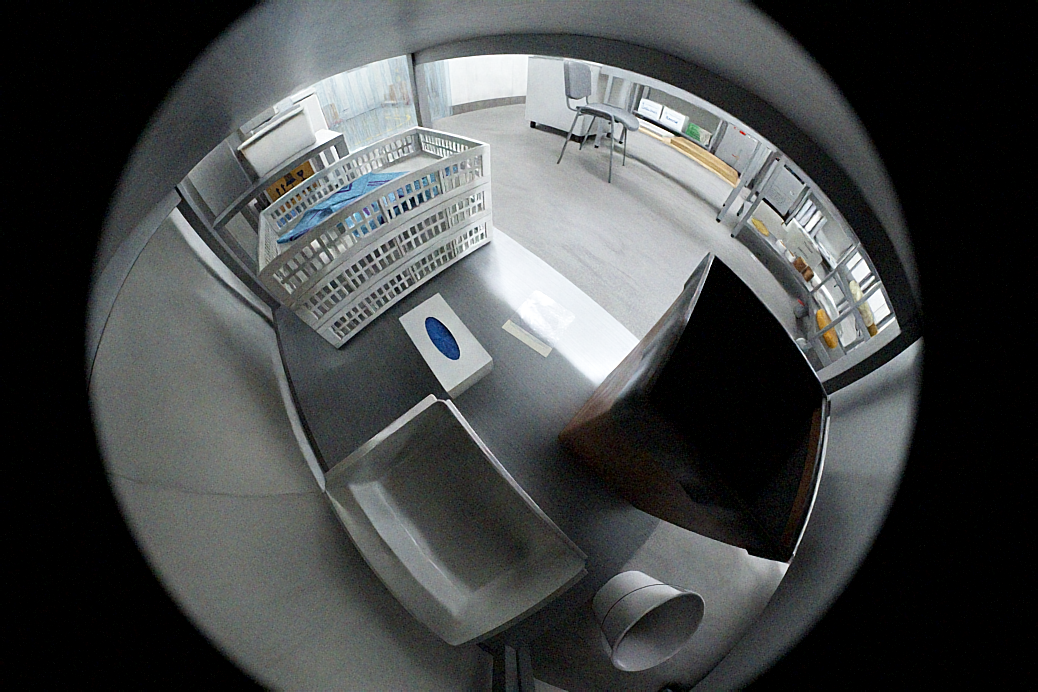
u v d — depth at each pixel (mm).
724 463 297
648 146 1994
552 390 560
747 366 262
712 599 348
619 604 343
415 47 264
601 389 443
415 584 282
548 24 128
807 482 104
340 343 584
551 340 617
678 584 427
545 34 190
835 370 148
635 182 1432
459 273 714
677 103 2192
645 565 489
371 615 218
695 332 321
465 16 98
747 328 237
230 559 89
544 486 465
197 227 253
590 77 1034
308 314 447
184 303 224
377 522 355
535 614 320
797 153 81
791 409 204
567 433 410
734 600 302
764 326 210
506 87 2288
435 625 214
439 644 241
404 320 560
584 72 973
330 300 480
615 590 410
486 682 168
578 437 356
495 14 97
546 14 90
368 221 458
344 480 347
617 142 1899
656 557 497
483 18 111
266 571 131
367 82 2749
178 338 187
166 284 161
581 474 474
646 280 979
